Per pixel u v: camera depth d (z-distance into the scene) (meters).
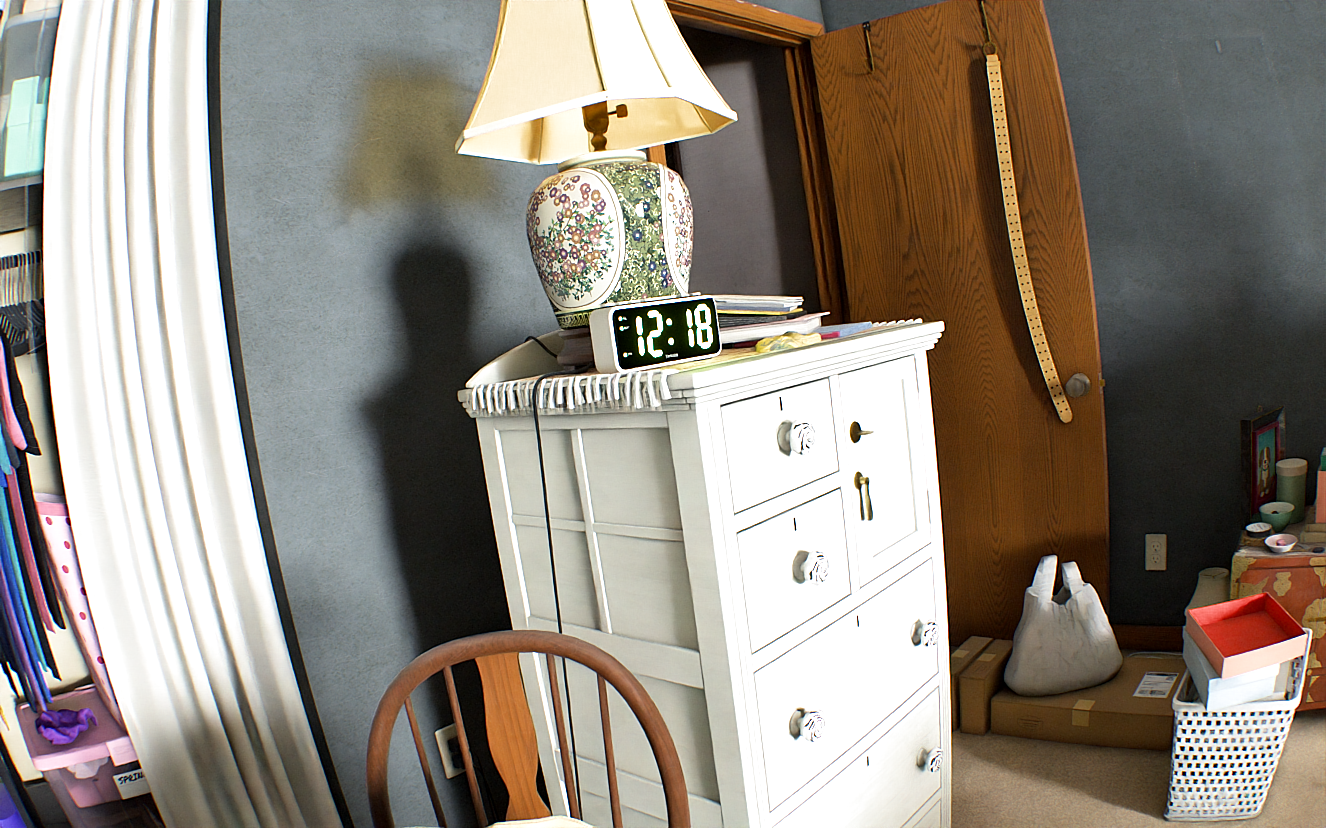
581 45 1.102
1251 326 2.114
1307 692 1.681
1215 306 2.185
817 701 1.162
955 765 2.074
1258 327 2.099
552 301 1.237
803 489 1.144
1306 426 2.022
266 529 1.509
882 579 1.289
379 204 1.668
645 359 1.089
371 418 1.650
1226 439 2.216
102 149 1.271
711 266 3.384
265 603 1.437
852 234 2.811
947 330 2.651
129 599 1.252
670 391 0.992
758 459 1.078
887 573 1.300
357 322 1.632
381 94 1.666
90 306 1.210
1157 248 2.280
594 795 1.270
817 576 1.102
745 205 3.232
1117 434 2.457
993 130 2.433
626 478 1.102
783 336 1.169
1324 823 1.133
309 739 1.477
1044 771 1.935
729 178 3.258
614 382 1.026
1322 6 1.651
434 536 1.743
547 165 1.983
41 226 1.634
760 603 1.074
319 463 1.565
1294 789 1.373
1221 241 2.137
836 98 2.756
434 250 1.762
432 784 0.910
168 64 1.285
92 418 1.221
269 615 1.441
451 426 1.784
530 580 1.272
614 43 1.102
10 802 1.151
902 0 2.664
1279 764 1.526
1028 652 2.137
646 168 1.181
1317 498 1.706
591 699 1.228
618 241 1.159
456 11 1.796
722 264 3.348
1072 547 2.478
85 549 1.255
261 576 1.434
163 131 1.294
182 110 1.341
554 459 1.188
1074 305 2.369
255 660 1.484
